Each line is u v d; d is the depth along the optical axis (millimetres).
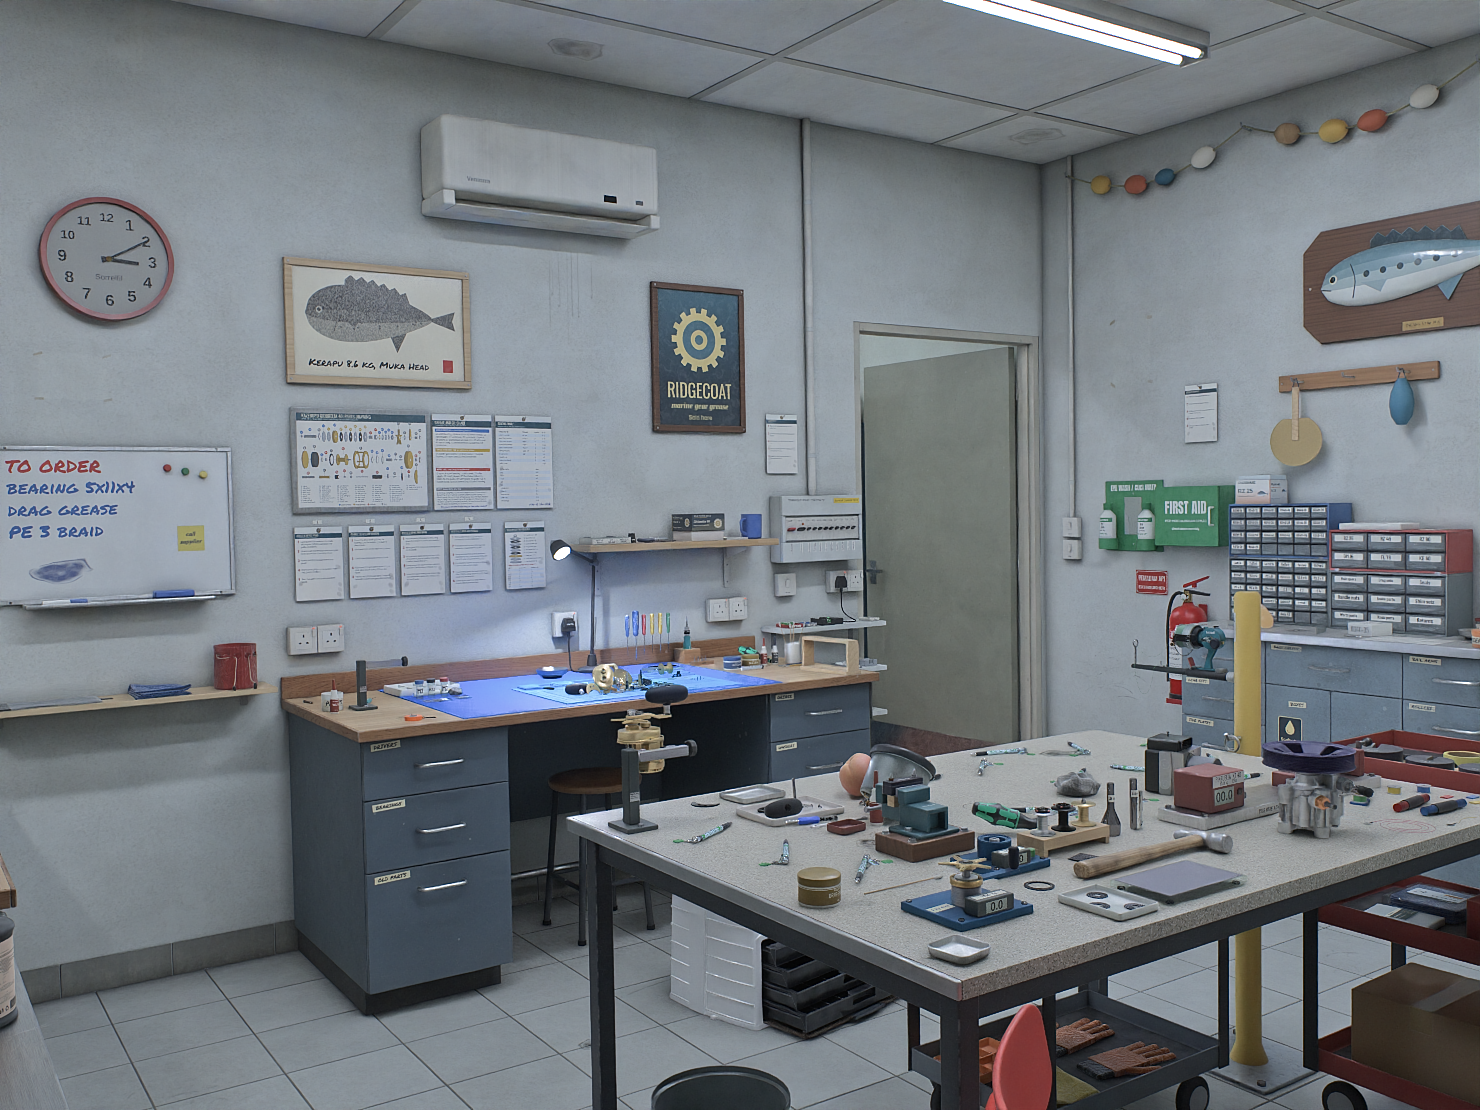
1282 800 2233
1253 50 4437
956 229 5616
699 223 4881
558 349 4564
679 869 2108
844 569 5306
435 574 4315
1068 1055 2911
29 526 3643
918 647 6530
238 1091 3106
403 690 4035
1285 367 4933
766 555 5085
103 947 3783
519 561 4484
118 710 3793
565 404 4583
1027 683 5988
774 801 2385
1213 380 5196
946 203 5580
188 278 3876
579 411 4615
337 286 4112
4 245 3606
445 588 4348
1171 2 3991
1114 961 1790
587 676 4438
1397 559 4413
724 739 4445
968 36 4252
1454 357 4413
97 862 3770
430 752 3570
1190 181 5251
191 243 3879
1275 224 4946
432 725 3540
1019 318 5843
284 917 4072
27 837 3667
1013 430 5998
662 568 4820
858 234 5312
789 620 5154
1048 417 5919
